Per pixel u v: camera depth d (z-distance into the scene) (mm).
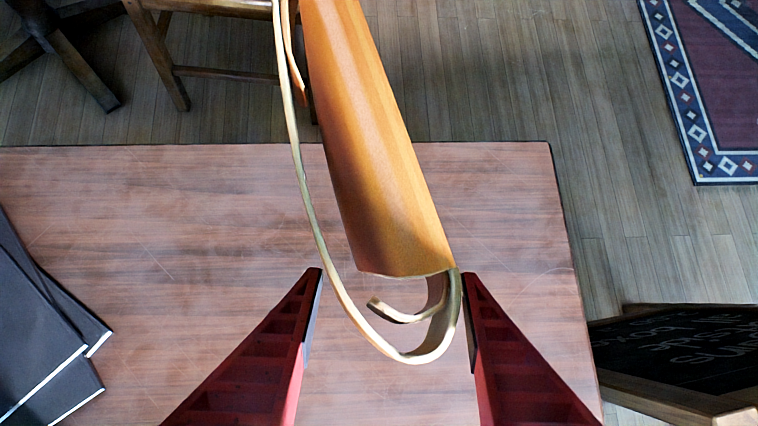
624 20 1718
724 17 1758
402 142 184
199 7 1079
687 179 1503
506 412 136
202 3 1042
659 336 853
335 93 187
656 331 904
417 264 174
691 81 1637
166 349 486
